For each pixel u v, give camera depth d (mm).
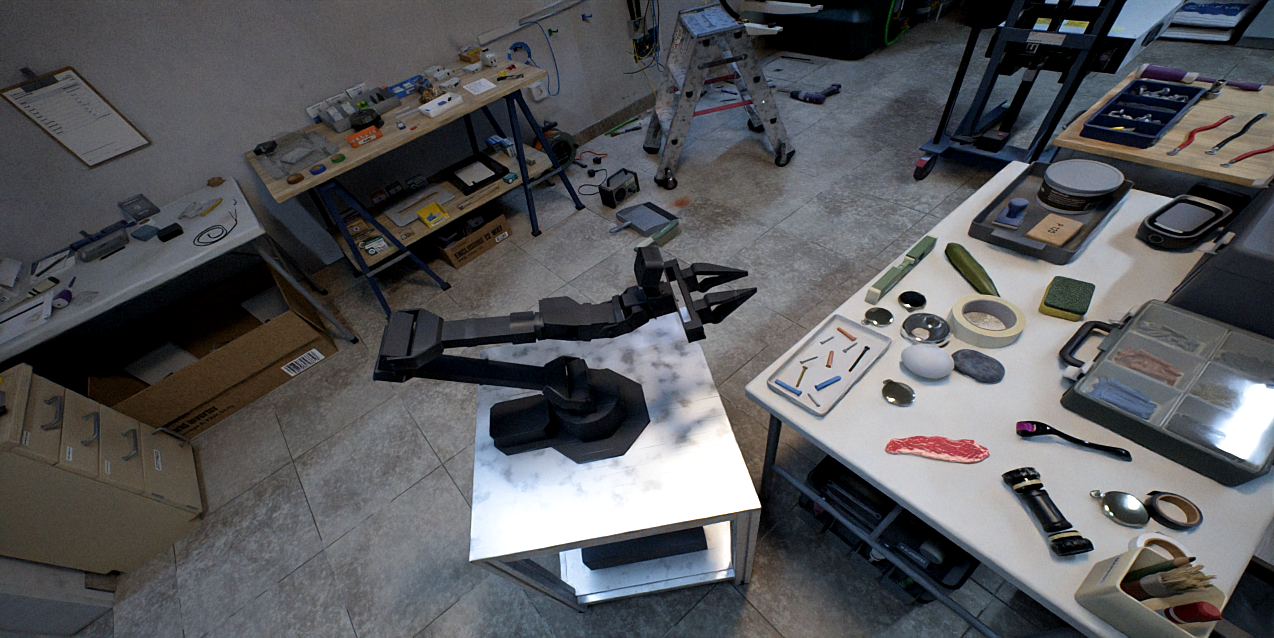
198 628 1493
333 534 1621
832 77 3150
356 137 1929
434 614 1391
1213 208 913
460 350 2097
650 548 1175
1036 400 793
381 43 2189
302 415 2014
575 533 785
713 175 2642
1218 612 488
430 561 1497
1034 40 1800
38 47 1606
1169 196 1066
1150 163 1047
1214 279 754
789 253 2118
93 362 2032
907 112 2701
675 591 1315
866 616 1198
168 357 2231
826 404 854
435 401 1929
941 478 740
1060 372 817
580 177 2895
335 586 1501
